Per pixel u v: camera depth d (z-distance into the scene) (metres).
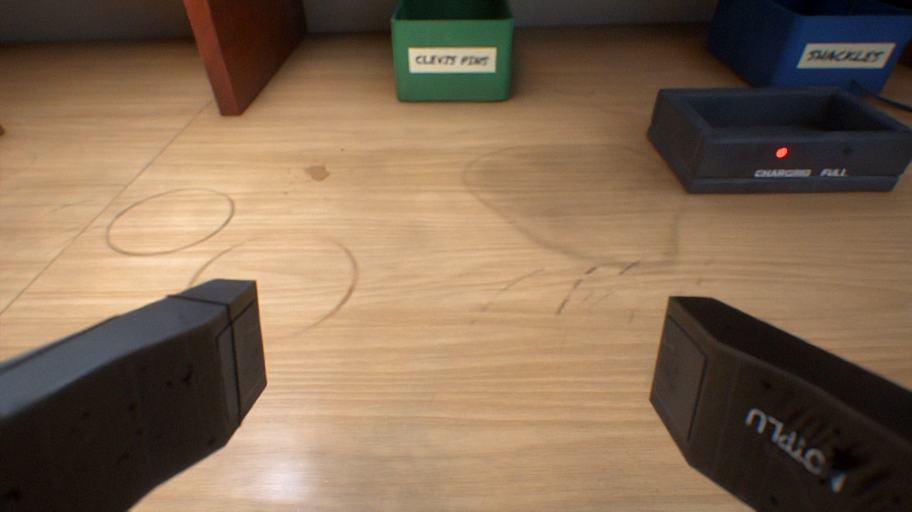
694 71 0.509
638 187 0.328
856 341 0.221
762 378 0.074
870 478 0.061
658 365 0.102
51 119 0.425
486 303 0.242
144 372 0.074
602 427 0.188
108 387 0.069
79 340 0.074
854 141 0.296
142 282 0.257
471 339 0.224
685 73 0.504
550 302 0.242
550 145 0.378
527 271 0.261
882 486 0.060
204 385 0.083
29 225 0.298
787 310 0.237
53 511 0.063
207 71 0.401
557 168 0.349
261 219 0.301
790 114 0.365
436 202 0.315
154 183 0.337
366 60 0.546
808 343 0.080
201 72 0.519
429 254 0.273
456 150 0.372
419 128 0.404
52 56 0.567
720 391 0.081
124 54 0.571
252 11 0.455
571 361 0.214
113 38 0.628
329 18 0.634
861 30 0.410
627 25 0.656
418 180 0.337
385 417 0.193
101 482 0.070
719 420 0.082
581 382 0.205
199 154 0.371
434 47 0.415
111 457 0.071
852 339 0.222
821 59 0.425
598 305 0.240
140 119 0.423
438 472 0.175
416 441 0.184
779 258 0.268
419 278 0.257
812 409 0.068
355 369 0.211
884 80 0.436
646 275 0.258
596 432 0.187
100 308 0.242
